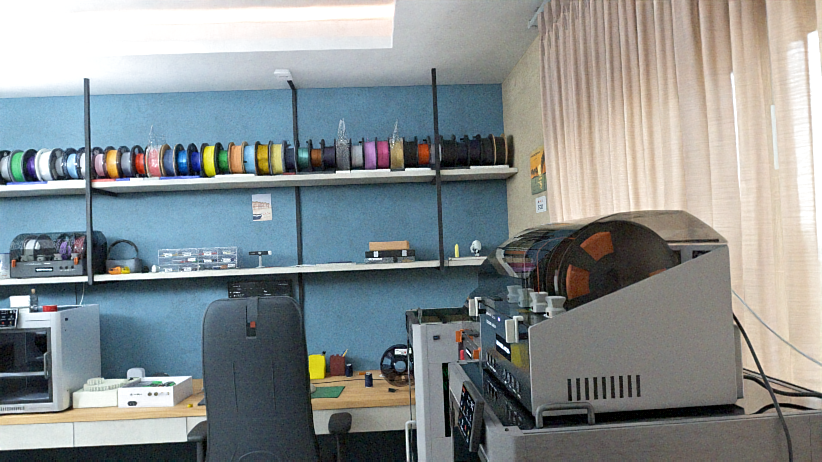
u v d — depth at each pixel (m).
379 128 3.304
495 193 3.328
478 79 3.255
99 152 3.213
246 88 3.239
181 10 2.633
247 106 3.266
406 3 2.200
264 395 2.123
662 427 0.727
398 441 3.252
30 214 3.181
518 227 3.091
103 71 2.829
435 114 3.007
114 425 2.549
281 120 3.275
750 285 1.014
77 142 3.208
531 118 2.750
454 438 1.148
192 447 3.188
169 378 2.844
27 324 2.559
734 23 1.018
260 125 3.267
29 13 2.577
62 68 2.754
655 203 1.367
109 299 3.190
